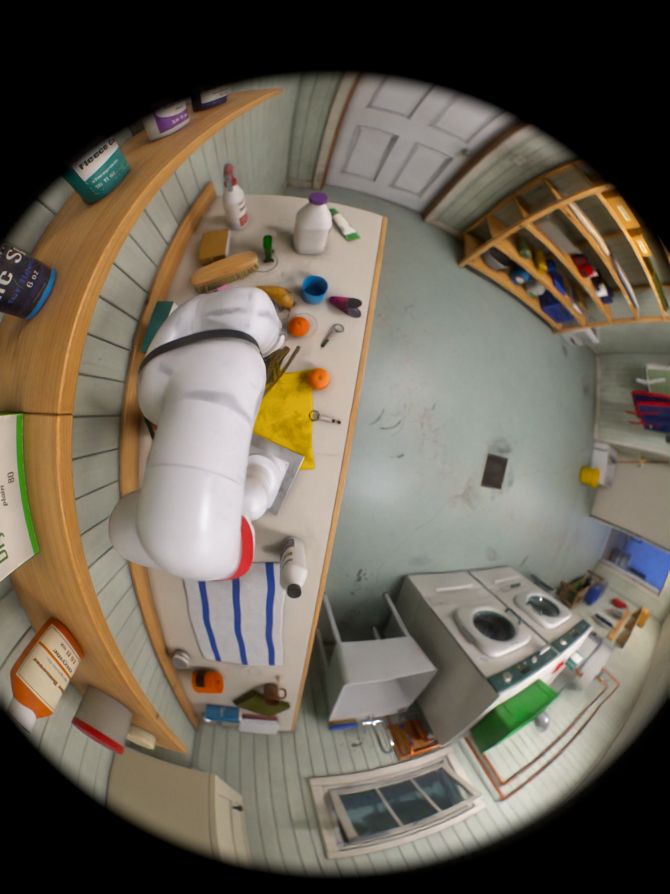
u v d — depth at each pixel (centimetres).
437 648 130.0
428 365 161.2
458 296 152.7
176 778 19.0
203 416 15.0
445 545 196.7
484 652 101.8
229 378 16.7
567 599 262.9
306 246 51.9
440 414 170.6
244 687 87.3
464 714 83.6
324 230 44.9
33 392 10.9
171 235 38.7
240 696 88.9
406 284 145.1
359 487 171.2
